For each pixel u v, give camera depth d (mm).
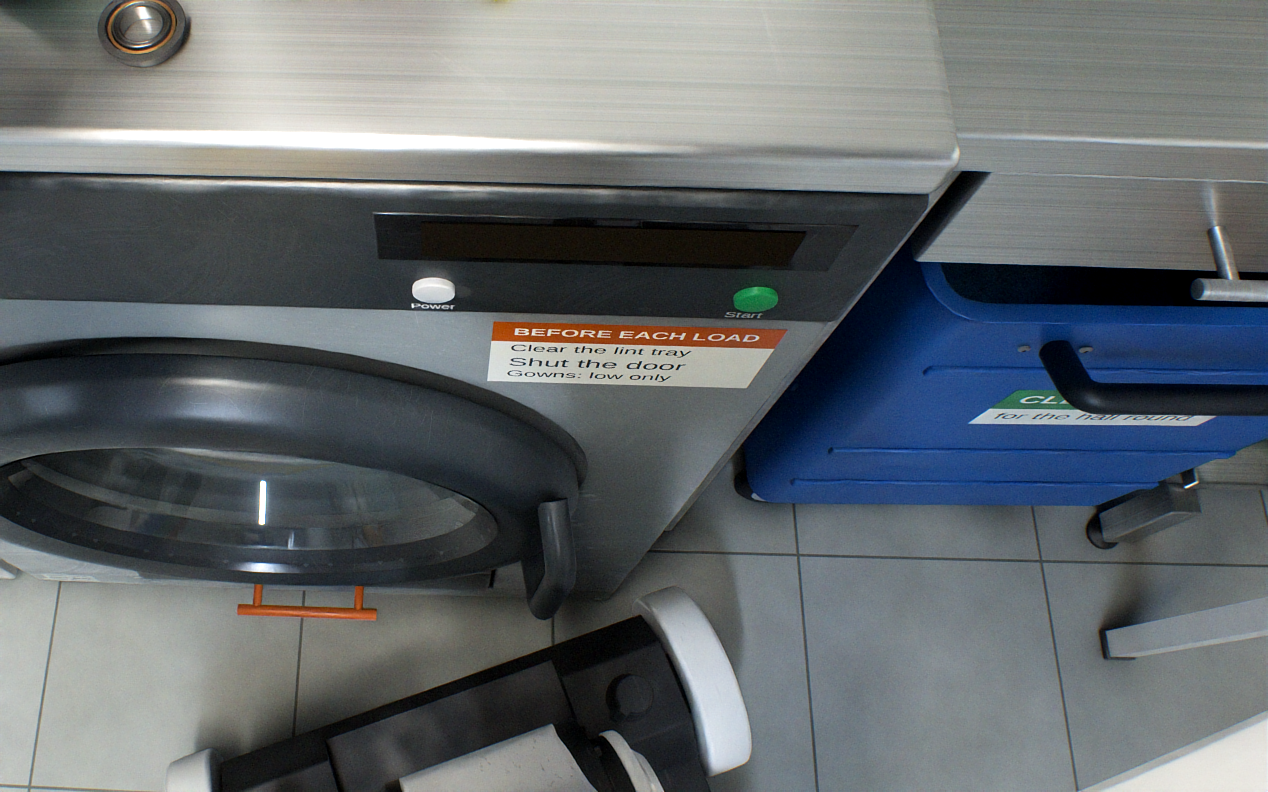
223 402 607
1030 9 563
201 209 463
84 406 613
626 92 426
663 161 421
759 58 432
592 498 884
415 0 444
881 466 1082
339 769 1092
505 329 580
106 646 1327
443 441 649
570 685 1100
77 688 1309
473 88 428
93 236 489
